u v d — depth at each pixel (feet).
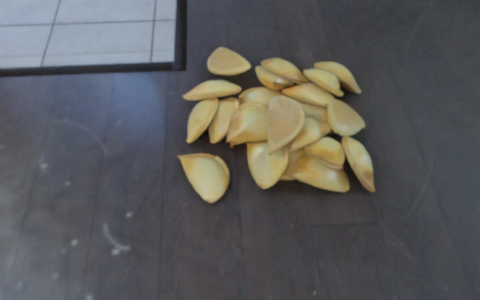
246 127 3.059
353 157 2.956
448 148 3.282
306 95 3.323
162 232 2.862
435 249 2.808
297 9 4.254
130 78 3.685
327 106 3.266
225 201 3.001
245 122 3.066
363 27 4.102
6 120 3.406
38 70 3.716
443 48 3.939
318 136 3.055
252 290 2.644
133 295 2.620
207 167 3.007
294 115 2.938
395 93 3.609
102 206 2.971
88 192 3.034
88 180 3.091
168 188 3.058
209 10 4.233
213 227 2.886
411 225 2.906
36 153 3.224
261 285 2.662
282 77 3.467
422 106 3.528
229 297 2.618
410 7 4.287
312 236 2.854
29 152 3.229
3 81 3.652
